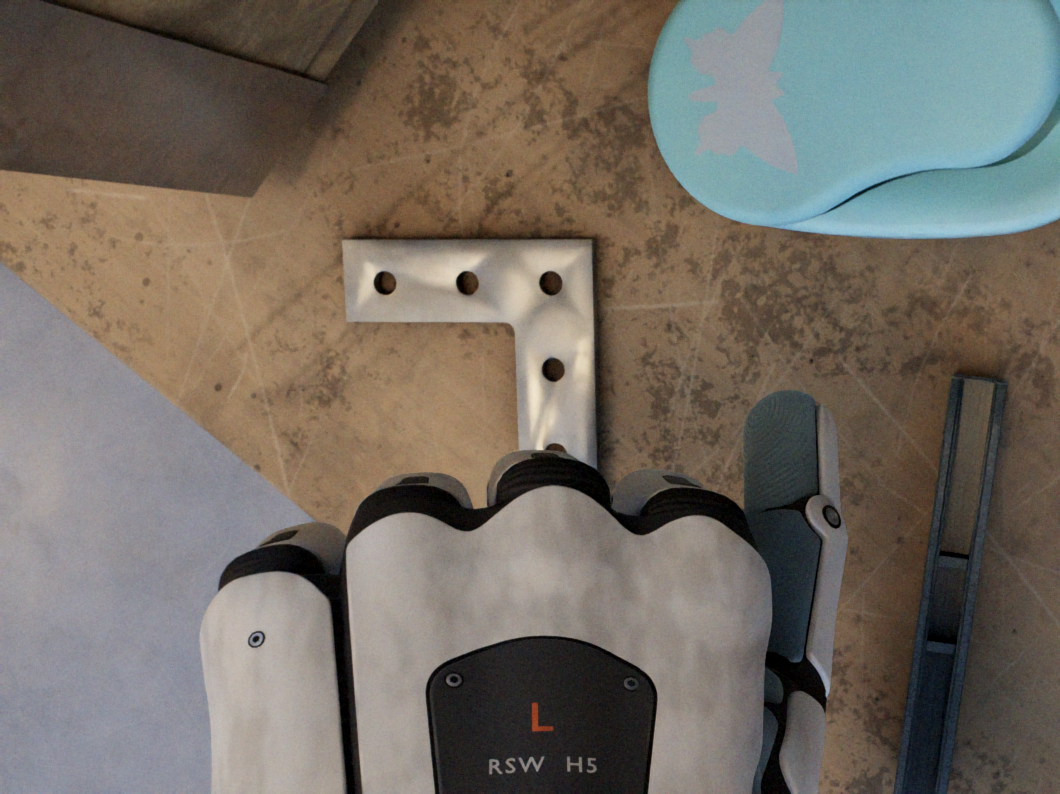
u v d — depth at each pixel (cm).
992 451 35.9
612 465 39.6
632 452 39.5
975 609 39.3
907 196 35.7
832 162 34.0
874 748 40.3
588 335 38.6
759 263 38.2
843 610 39.7
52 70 27.0
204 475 133.7
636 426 39.4
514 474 23.6
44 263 40.3
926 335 38.1
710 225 38.2
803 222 35.9
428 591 22.1
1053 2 34.8
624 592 22.8
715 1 34.2
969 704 39.8
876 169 33.8
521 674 21.6
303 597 21.9
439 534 22.7
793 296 38.3
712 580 23.0
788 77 33.9
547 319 38.6
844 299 38.1
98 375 133.1
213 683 21.7
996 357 38.0
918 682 37.3
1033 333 37.8
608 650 22.1
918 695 37.3
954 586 37.3
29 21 25.6
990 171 35.5
